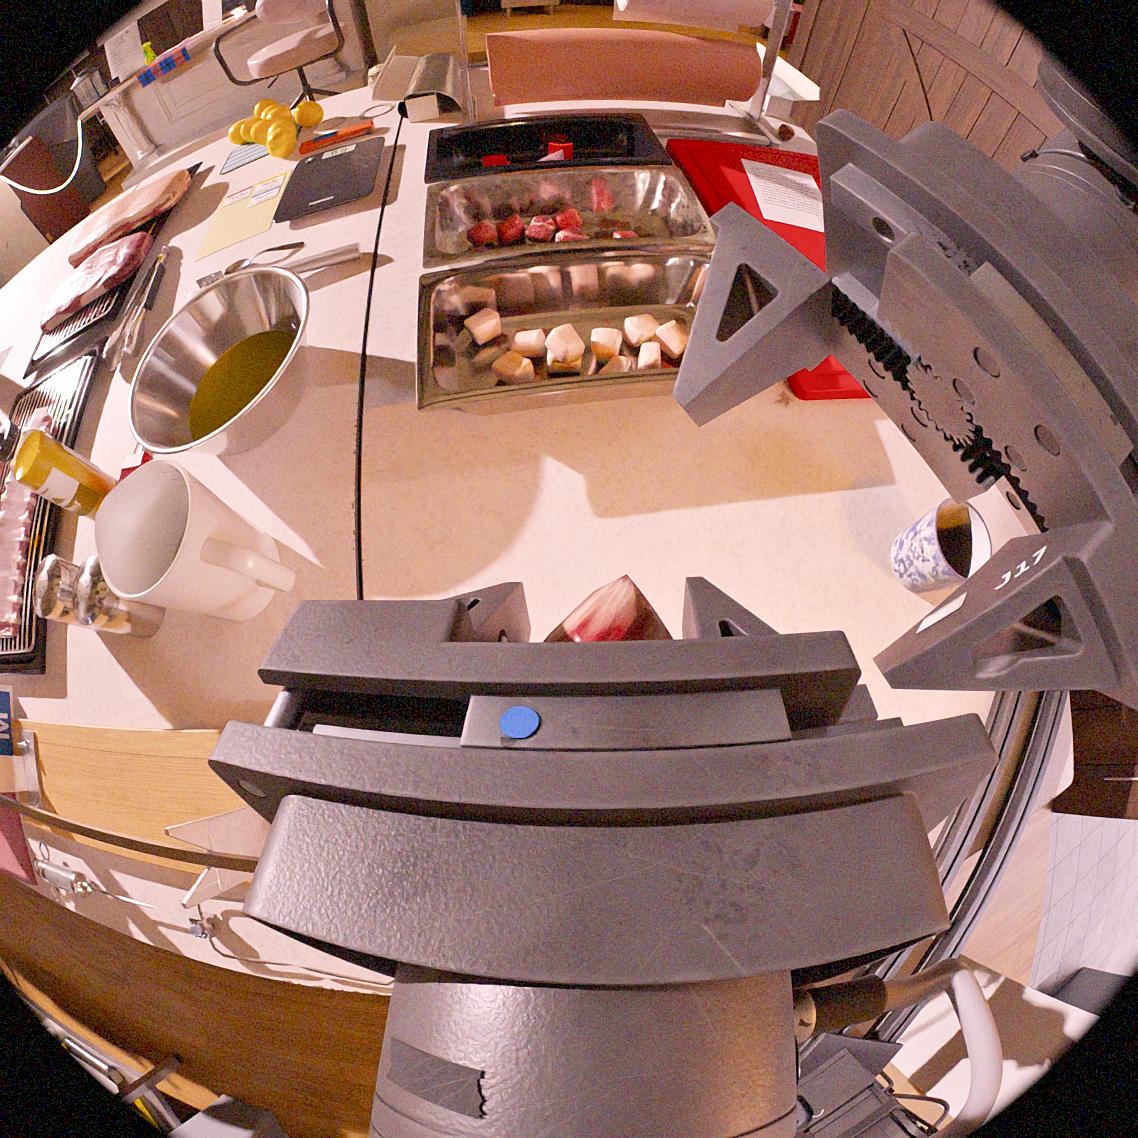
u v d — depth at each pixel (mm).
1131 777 651
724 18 420
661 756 51
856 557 435
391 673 64
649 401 474
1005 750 350
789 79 652
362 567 428
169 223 605
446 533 436
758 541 438
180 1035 732
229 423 362
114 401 486
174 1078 635
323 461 455
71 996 656
